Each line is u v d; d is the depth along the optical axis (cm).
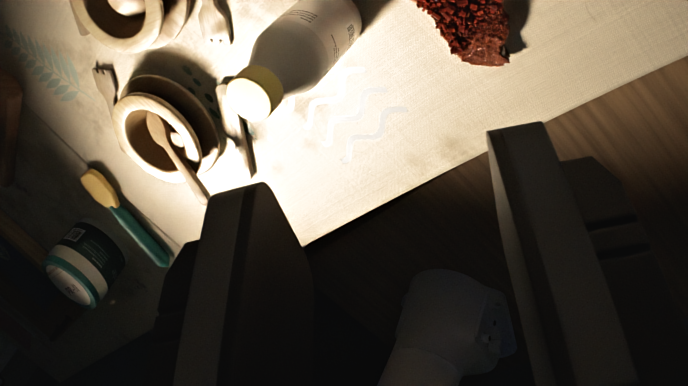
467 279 87.5
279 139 54.3
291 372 6.9
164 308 6.6
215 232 6.6
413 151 49.6
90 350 129.1
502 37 37.4
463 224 80.1
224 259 6.3
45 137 68.4
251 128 54.3
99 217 78.7
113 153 65.6
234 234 6.5
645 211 66.6
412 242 86.8
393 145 49.9
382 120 48.2
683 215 64.6
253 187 6.9
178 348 6.2
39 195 81.1
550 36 37.0
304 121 51.4
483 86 42.2
